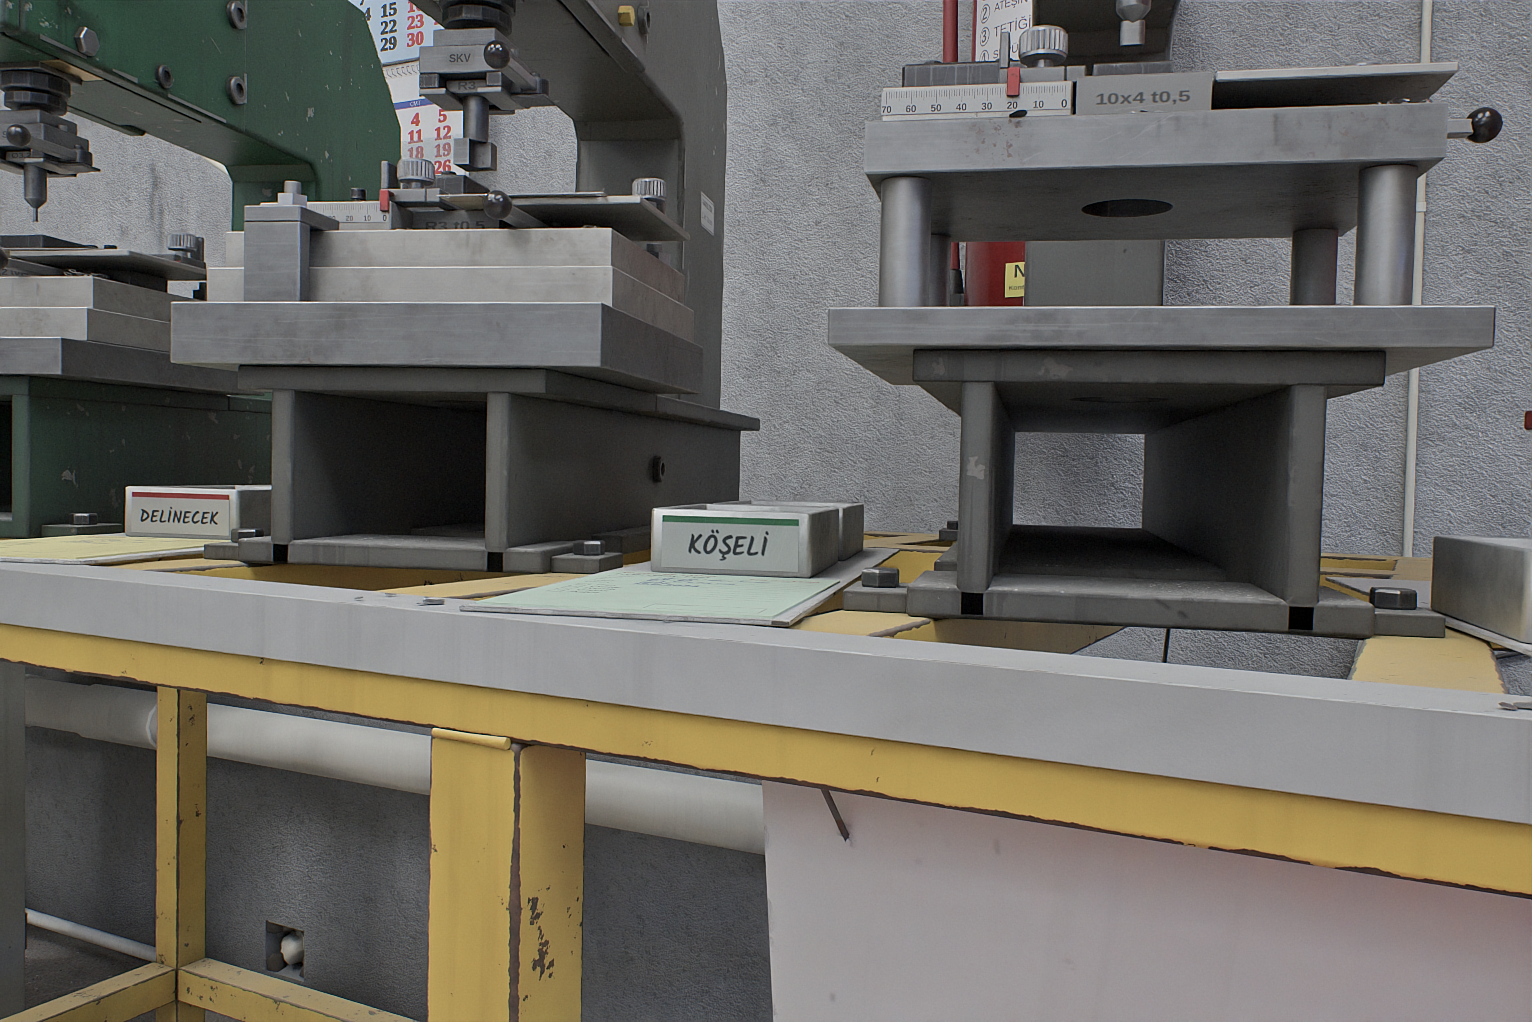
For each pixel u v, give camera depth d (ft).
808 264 4.632
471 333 1.925
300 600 1.500
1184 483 2.360
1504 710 0.942
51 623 1.727
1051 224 1.876
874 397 4.520
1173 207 1.737
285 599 1.512
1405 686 1.041
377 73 4.022
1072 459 4.191
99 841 6.650
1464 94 3.636
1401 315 1.351
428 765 5.139
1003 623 1.753
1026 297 2.747
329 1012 4.456
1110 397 1.829
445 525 2.586
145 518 2.426
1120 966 1.213
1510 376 3.598
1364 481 3.781
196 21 3.072
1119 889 1.200
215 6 3.144
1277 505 1.465
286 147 3.521
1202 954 1.173
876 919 1.333
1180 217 1.803
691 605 1.433
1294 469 1.409
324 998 4.570
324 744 5.421
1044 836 1.227
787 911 1.384
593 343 1.893
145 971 4.771
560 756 1.426
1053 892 1.233
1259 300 3.908
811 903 1.368
